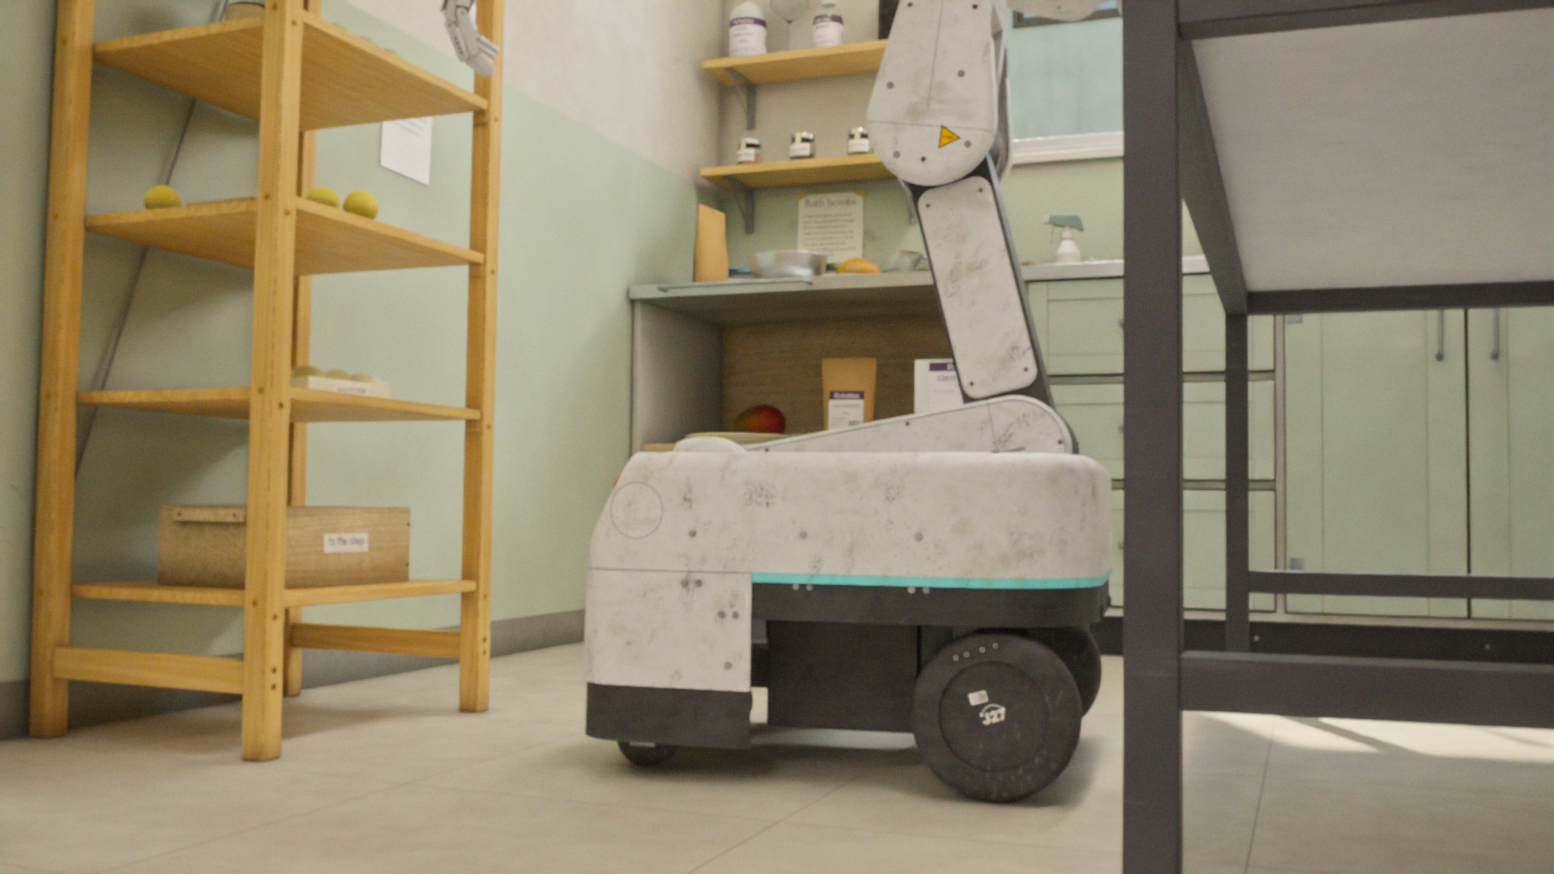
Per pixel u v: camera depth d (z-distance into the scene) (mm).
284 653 2242
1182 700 945
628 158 3466
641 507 1606
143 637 2014
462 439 2784
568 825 1374
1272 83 1220
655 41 3615
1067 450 1636
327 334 2402
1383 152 1445
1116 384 3023
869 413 3443
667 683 1583
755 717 2102
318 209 1781
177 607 2076
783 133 3938
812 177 3809
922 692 1520
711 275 3524
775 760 1745
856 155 3648
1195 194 1488
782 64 3780
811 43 3920
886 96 1704
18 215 1818
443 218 2726
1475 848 1304
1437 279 2221
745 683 1558
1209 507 2939
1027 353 1695
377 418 2112
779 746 1848
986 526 1497
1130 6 980
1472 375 2767
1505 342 2748
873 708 1655
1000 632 1506
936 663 1518
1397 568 2803
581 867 1214
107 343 1956
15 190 1813
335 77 1986
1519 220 1764
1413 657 2845
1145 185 970
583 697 2296
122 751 1728
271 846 1266
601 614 1615
